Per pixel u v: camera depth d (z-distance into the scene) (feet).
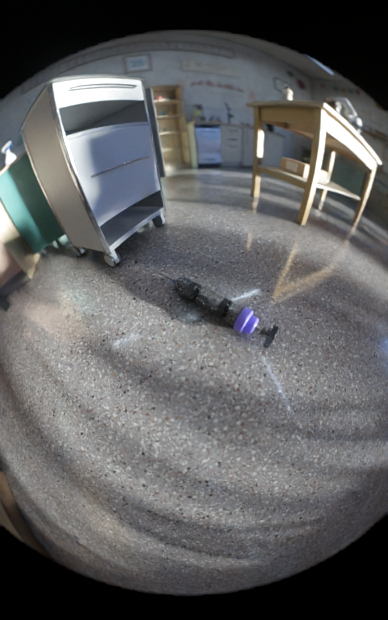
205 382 1.329
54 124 0.437
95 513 0.544
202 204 3.341
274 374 1.286
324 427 0.904
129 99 0.719
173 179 5.390
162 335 1.613
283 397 1.159
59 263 2.712
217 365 1.401
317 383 1.155
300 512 0.414
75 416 1.179
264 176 5.630
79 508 0.536
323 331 1.427
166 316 1.730
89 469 0.872
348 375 1.103
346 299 1.604
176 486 0.825
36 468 0.715
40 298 2.194
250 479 0.797
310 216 2.999
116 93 0.532
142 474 0.893
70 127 0.895
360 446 0.612
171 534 0.473
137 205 2.745
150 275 2.101
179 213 3.123
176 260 2.216
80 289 2.136
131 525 0.517
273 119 1.430
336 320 1.469
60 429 1.081
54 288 2.268
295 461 0.801
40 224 2.339
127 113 1.070
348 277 1.816
